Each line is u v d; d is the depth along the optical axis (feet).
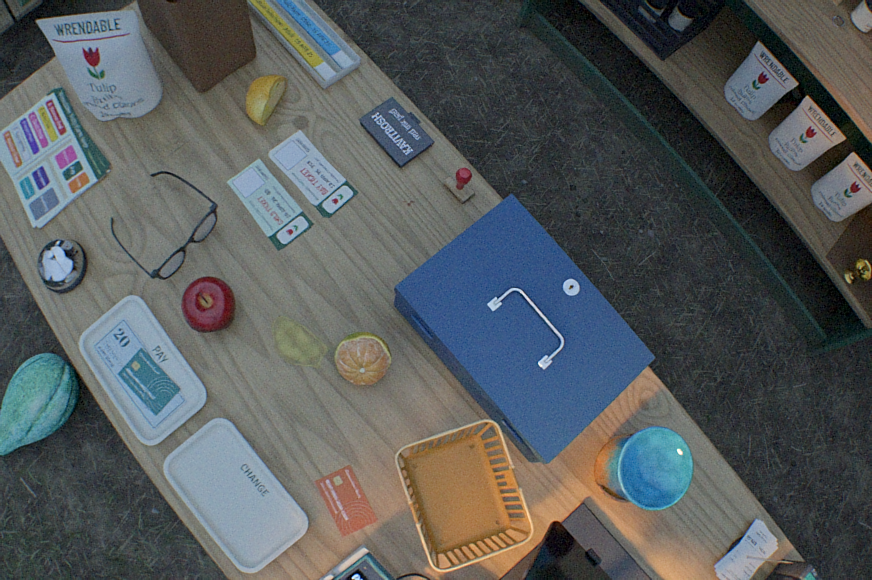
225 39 3.095
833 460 6.336
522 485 3.017
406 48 6.966
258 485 2.863
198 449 2.869
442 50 7.012
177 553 5.364
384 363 2.918
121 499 5.417
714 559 3.017
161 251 3.095
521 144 6.814
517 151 6.786
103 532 5.308
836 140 5.281
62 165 3.118
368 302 3.156
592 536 2.959
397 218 3.283
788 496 6.171
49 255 2.812
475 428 2.873
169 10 2.653
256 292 3.103
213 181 3.220
